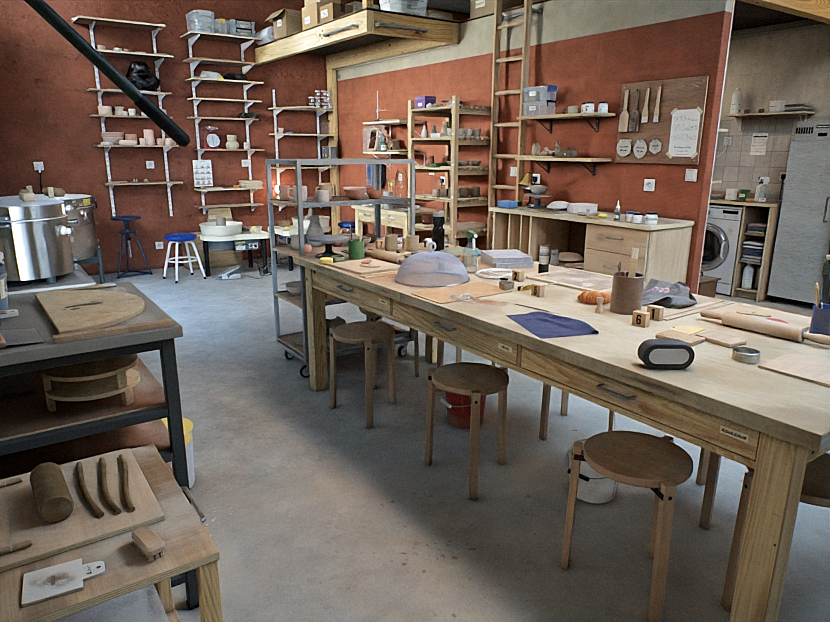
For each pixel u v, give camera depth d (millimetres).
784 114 5665
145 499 1318
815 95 5540
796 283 5442
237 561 2089
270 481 2590
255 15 7159
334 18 5742
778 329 1947
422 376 3791
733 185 6252
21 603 1025
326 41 5810
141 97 1260
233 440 2954
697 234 4114
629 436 1994
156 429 1863
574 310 2291
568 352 1849
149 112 1277
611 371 1727
